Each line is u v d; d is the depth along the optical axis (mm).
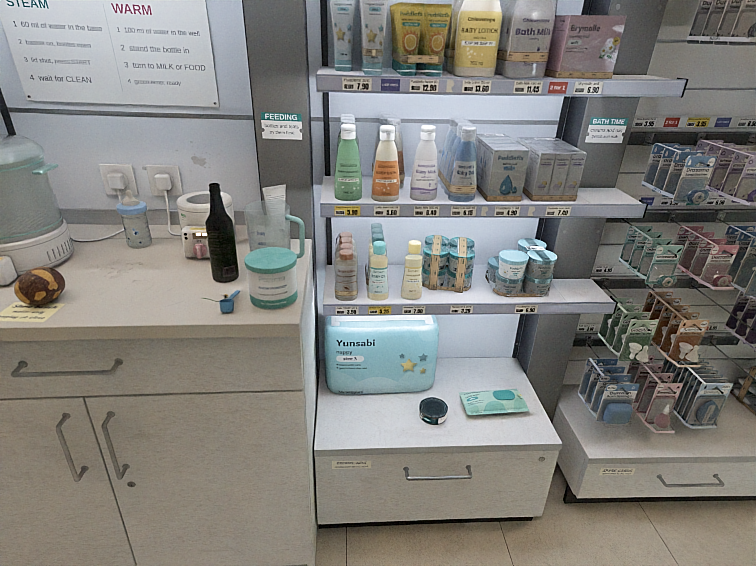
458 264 1317
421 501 1450
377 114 1303
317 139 1323
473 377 1613
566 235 1393
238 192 1379
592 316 1647
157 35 1181
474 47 1033
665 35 1252
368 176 1371
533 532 1567
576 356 1724
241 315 983
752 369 1687
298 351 1019
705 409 1504
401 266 1501
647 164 1408
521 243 1392
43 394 1028
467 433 1391
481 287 1393
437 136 1340
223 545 1296
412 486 1417
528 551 1511
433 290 1369
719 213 1453
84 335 943
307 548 1326
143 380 1028
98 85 1224
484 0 998
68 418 1060
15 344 967
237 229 1388
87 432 1084
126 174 1327
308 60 1232
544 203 1197
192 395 1056
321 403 1482
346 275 1262
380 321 1440
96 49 1188
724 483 1582
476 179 1176
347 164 1132
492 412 1438
